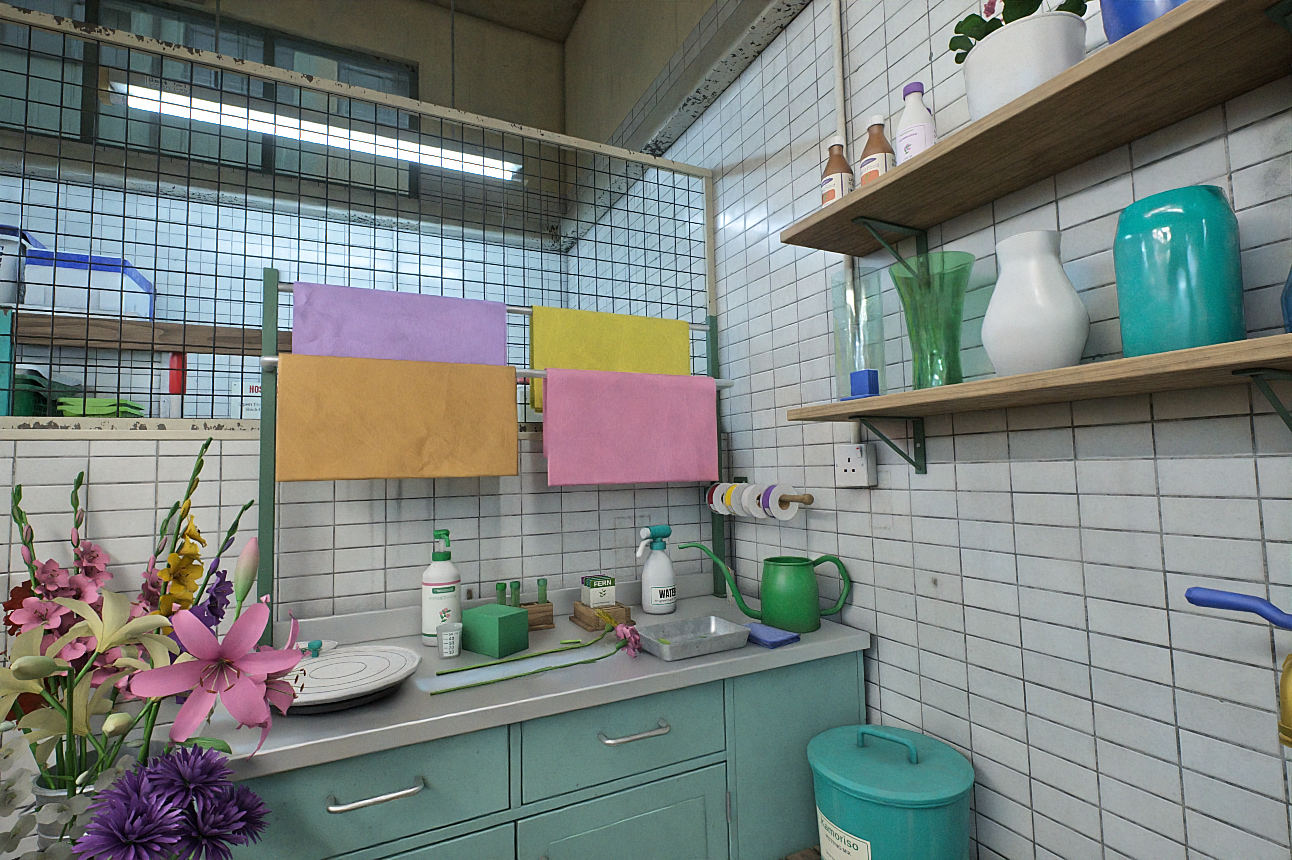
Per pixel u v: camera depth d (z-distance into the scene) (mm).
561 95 3074
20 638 693
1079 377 691
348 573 1274
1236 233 657
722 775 1072
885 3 1225
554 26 2974
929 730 1119
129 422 1160
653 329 1561
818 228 1109
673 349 1583
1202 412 764
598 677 995
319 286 1226
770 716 1125
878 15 1241
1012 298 813
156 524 1137
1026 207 965
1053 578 924
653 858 1000
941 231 1104
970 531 1048
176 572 958
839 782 938
